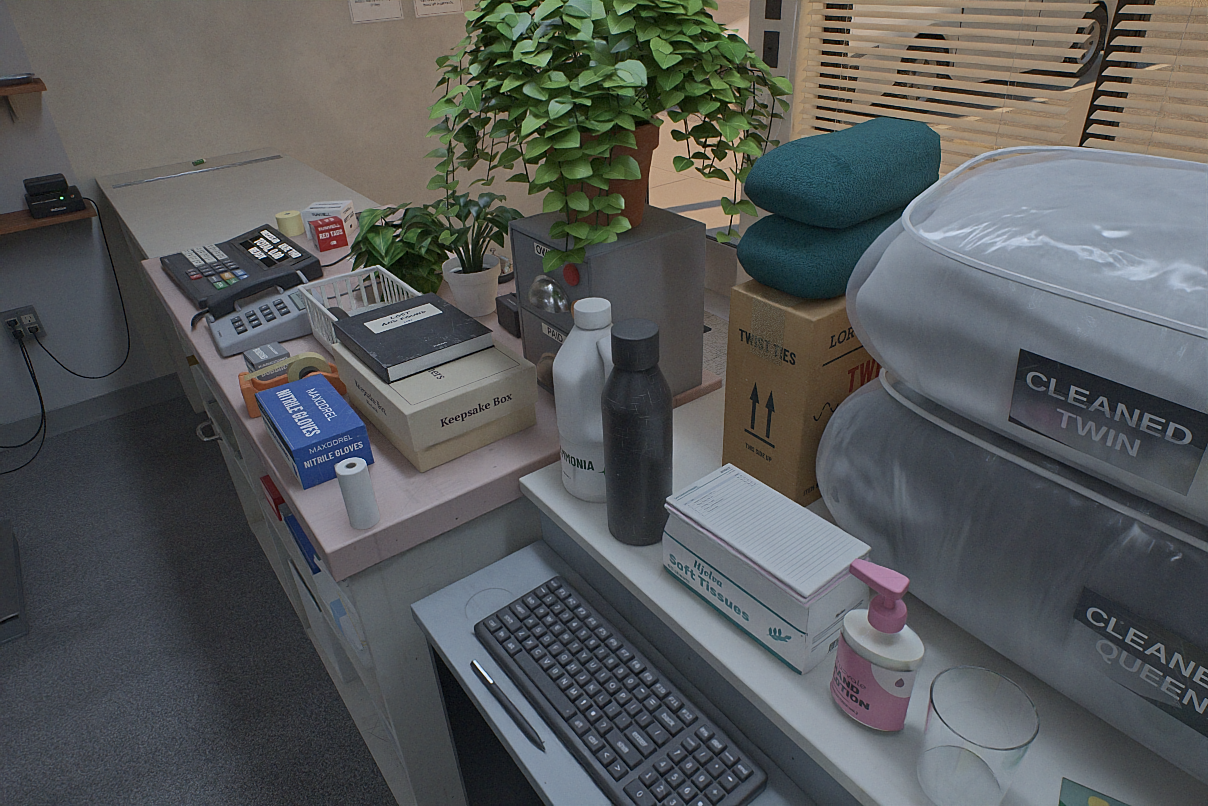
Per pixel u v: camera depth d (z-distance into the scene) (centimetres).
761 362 88.3
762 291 86.4
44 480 259.5
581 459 93.7
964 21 211.3
